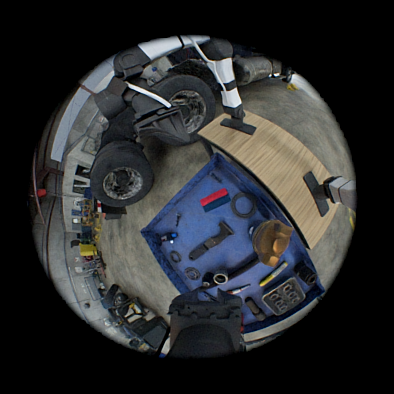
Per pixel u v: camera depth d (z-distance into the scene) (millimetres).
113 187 1148
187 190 341
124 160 831
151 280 1332
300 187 208
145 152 2086
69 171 2543
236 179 291
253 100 1048
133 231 1740
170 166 1558
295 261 142
